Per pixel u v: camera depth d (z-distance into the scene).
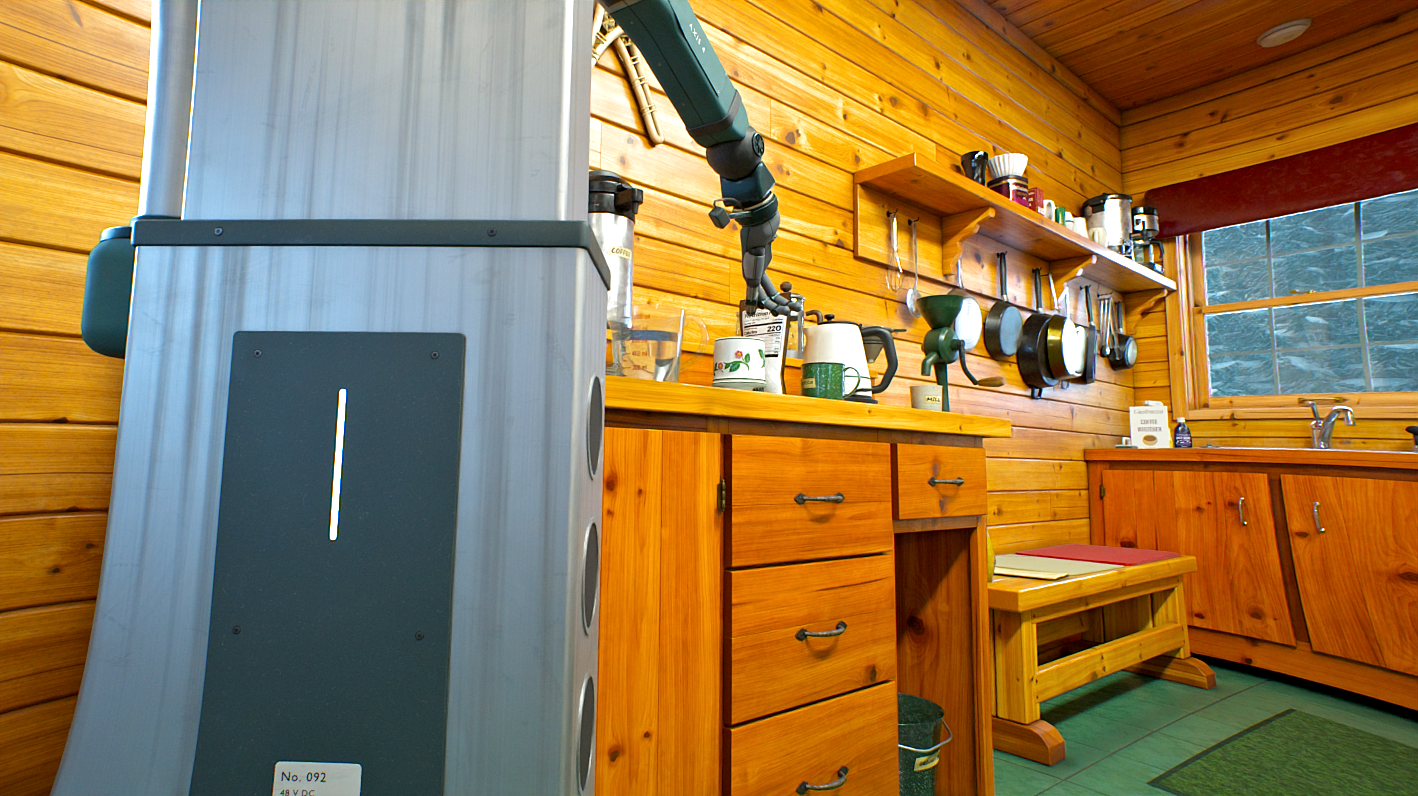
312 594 0.420
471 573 0.419
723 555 1.257
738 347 1.385
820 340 1.691
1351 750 2.471
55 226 1.170
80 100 1.204
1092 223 3.655
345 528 0.424
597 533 0.496
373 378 0.433
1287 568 3.036
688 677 1.161
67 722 1.144
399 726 0.410
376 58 0.475
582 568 0.440
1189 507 3.243
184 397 0.440
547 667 0.411
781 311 1.146
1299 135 3.686
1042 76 3.603
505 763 0.407
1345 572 2.928
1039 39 3.510
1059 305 3.382
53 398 1.150
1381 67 3.576
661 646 1.132
